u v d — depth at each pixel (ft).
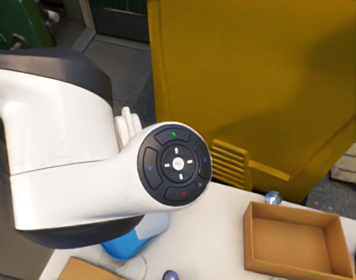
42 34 2.571
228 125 3.992
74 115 0.818
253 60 3.060
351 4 2.364
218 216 2.600
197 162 0.793
